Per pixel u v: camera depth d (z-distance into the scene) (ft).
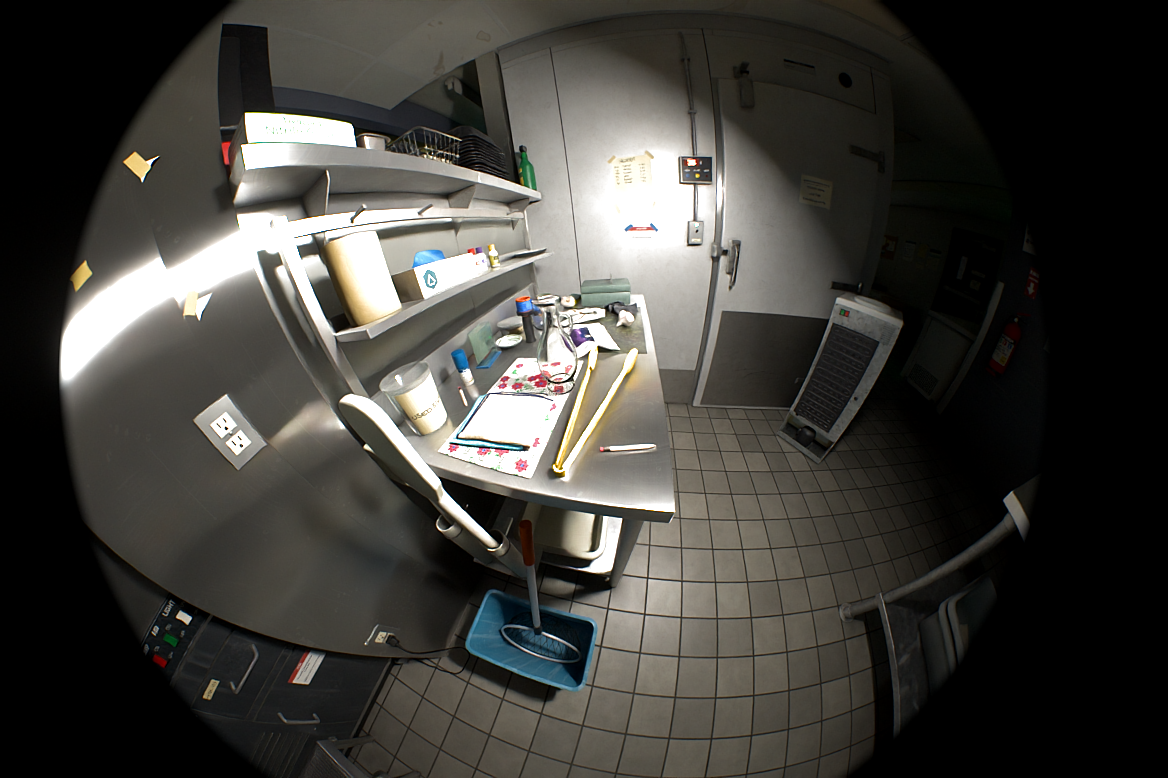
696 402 5.247
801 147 1.894
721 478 3.688
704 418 5.012
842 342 2.431
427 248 2.127
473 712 1.308
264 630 0.460
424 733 0.967
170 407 0.343
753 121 1.987
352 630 1.027
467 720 1.211
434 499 0.924
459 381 2.167
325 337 1.060
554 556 2.562
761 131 2.032
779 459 3.636
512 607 2.399
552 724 1.217
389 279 1.168
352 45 1.070
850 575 1.543
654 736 0.943
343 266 0.923
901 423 2.973
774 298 3.448
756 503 3.102
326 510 1.139
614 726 1.132
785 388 4.292
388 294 1.162
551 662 1.813
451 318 2.613
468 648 1.461
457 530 1.622
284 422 0.946
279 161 0.511
